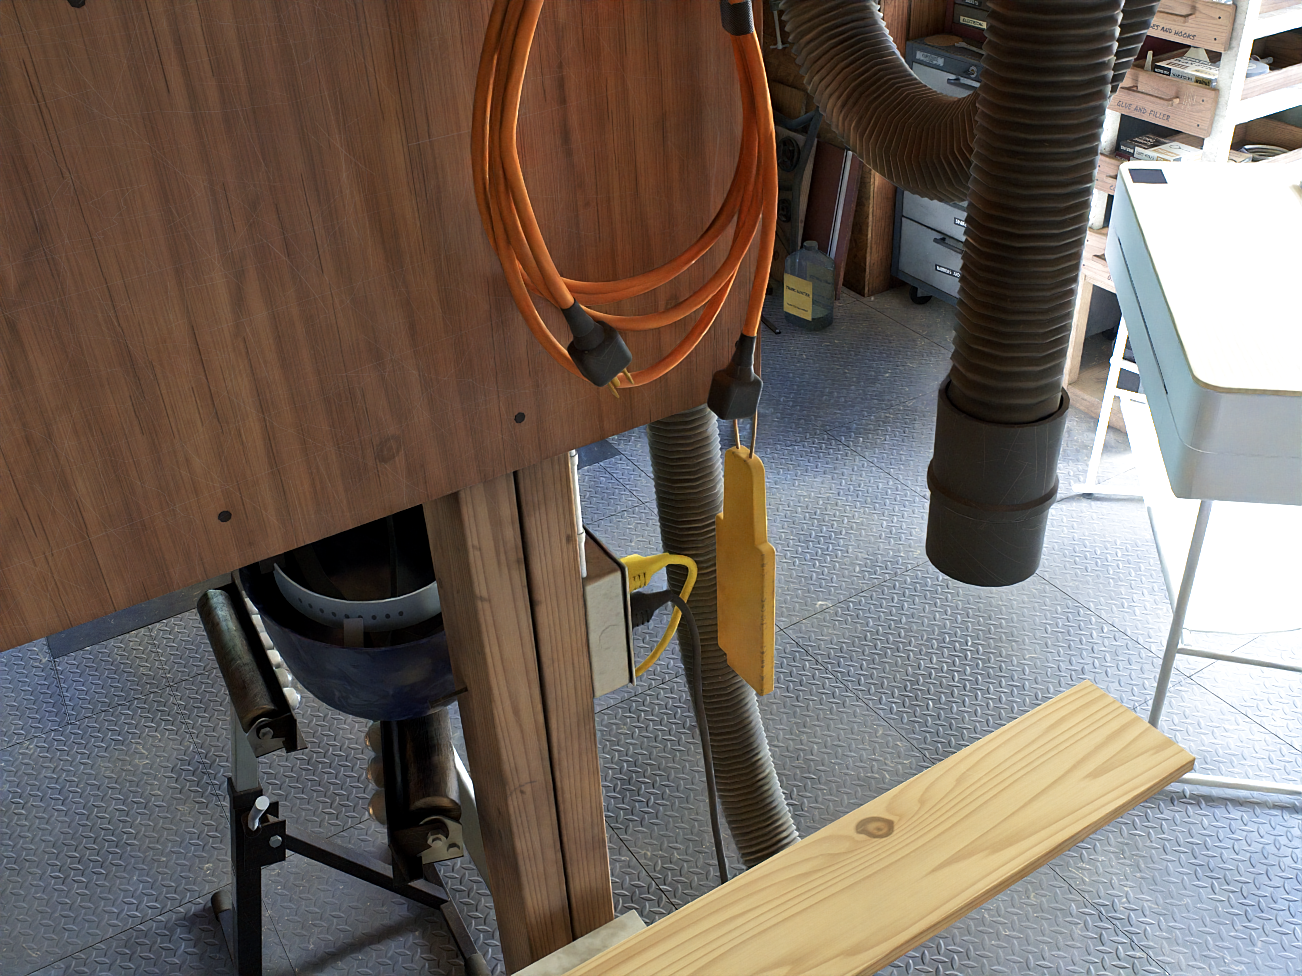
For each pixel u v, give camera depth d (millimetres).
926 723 2521
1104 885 2176
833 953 1077
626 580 993
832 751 2468
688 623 1110
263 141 666
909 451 3371
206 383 711
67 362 665
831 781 2403
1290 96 2935
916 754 2452
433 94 704
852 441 3426
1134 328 2395
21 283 635
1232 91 2798
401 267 743
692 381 907
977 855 1157
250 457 747
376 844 2323
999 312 727
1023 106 660
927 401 3588
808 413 3561
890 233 4099
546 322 816
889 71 890
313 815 2389
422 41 687
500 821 1081
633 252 827
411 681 1068
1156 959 2051
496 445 840
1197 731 2470
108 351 674
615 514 3184
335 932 2165
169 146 642
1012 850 1160
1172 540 2468
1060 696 1325
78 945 2166
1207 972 2027
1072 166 679
